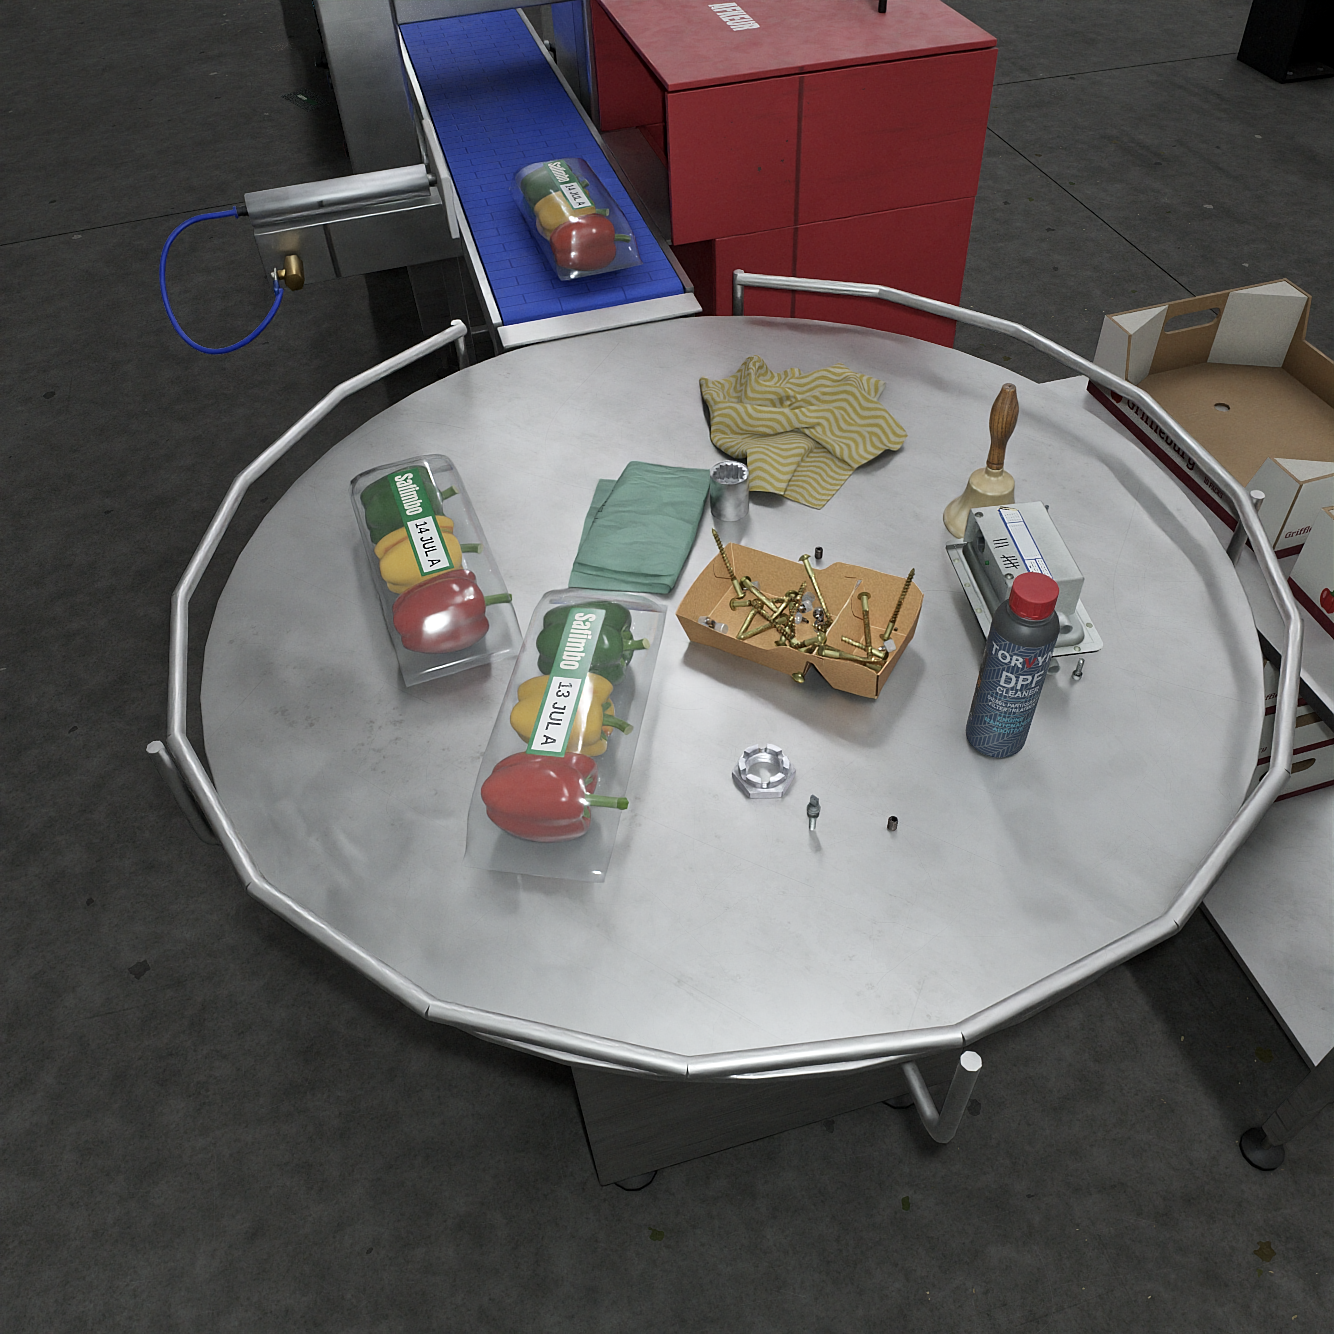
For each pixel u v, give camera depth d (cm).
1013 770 93.8
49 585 249.7
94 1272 151.4
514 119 189.7
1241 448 151.6
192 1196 158.2
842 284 139.6
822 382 130.7
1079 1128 159.8
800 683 101.4
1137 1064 165.7
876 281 169.7
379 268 167.0
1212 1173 154.5
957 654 103.0
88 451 284.5
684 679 102.3
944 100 152.4
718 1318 145.1
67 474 278.2
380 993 178.9
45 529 263.5
